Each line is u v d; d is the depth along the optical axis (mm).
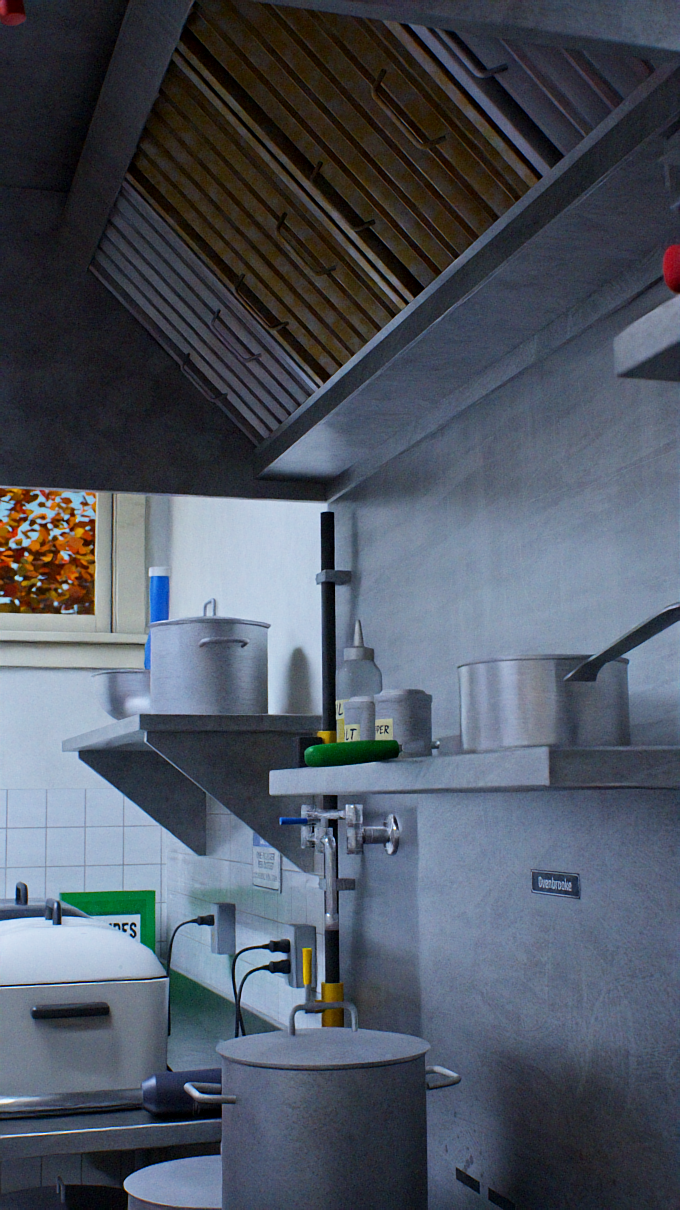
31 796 4270
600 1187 1581
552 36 1111
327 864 2418
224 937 3494
